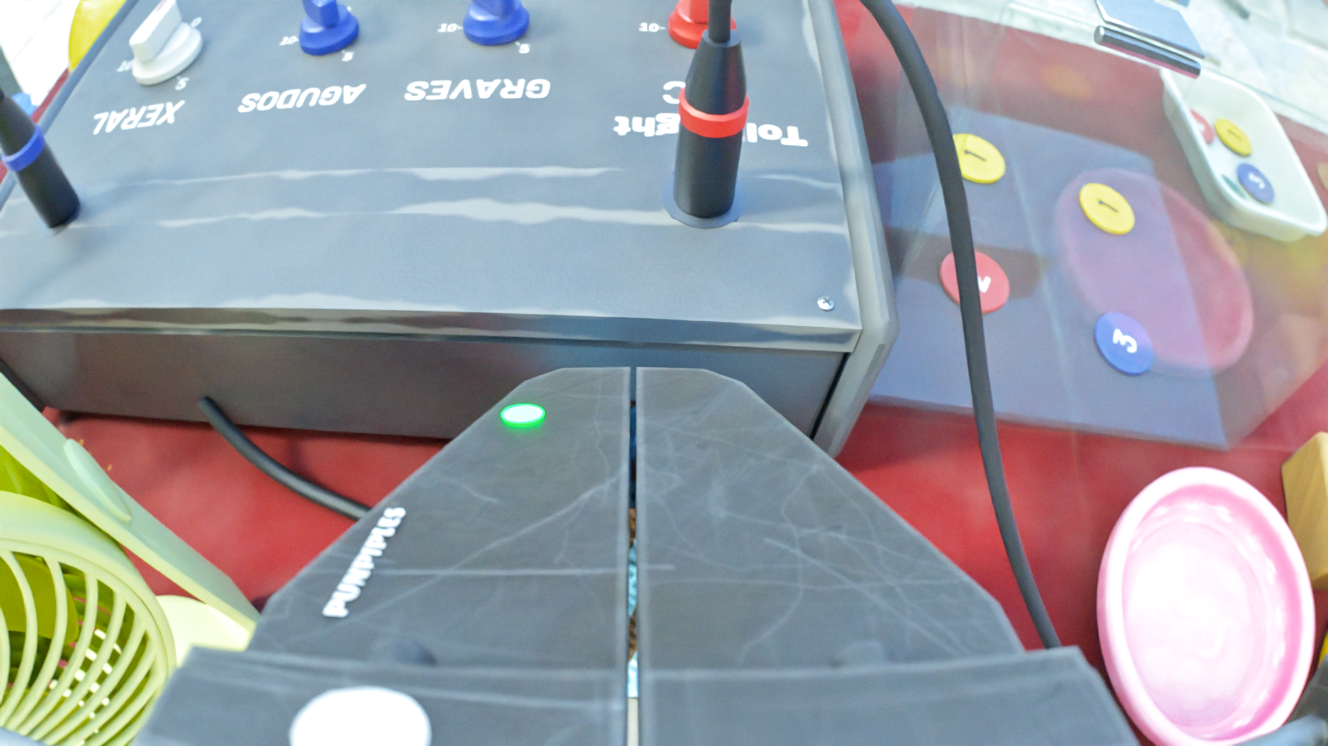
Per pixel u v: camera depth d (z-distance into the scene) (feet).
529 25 0.980
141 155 0.864
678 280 0.776
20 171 0.712
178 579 0.614
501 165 0.847
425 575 0.246
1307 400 1.112
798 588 0.245
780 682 0.177
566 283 0.771
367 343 0.802
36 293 0.753
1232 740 0.740
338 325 0.775
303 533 0.955
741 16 1.004
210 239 0.792
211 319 0.767
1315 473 0.931
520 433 0.337
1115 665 0.806
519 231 0.801
